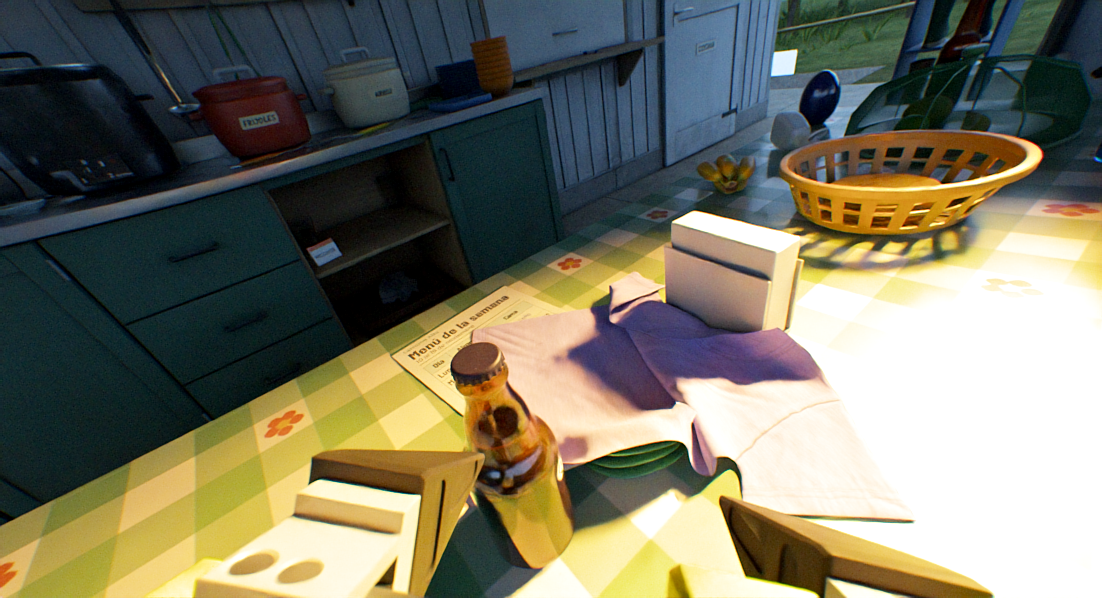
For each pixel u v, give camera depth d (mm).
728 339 489
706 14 3145
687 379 424
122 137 1246
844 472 339
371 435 470
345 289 2173
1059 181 661
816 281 560
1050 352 407
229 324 1407
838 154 930
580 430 391
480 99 1695
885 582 79
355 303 2061
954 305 478
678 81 3201
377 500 84
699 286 496
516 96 1756
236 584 63
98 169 1219
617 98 2906
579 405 448
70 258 1149
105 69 1253
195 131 1656
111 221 1175
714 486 350
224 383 1459
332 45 1821
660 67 3068
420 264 2388
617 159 3115
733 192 834
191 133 1646
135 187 1330
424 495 90
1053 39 1128
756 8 3529
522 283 700
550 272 714
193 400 1424
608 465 367
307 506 82
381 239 1750
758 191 842
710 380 440
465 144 1709
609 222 846
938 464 336
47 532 444
